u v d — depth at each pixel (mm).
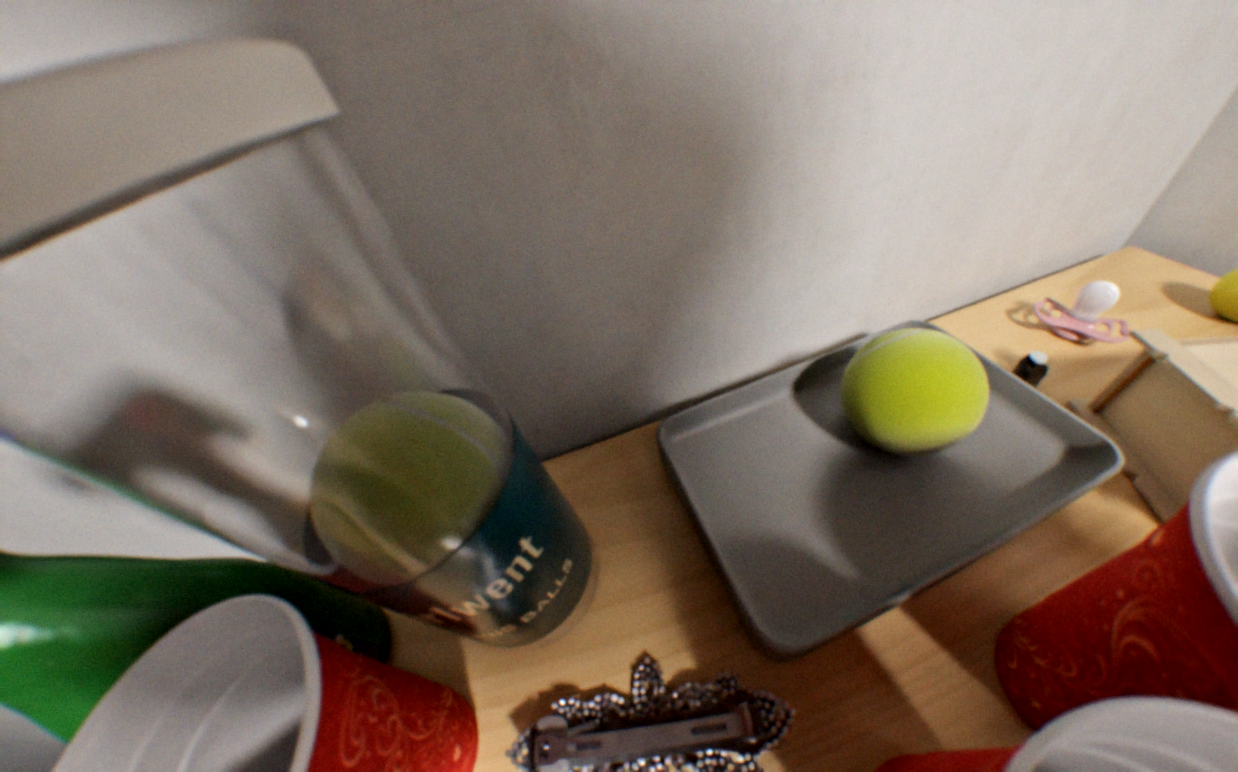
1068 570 142
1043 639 103
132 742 80
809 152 168
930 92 161
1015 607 139
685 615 166
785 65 140
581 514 213
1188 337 206
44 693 81
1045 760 73
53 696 83
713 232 185
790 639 142
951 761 77
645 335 218
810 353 274
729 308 222
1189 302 225
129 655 92
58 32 78
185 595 105
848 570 155
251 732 104
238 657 100
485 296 174
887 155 179
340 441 95
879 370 160
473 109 123
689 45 127
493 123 128
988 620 138
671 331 222
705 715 131
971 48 151
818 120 159
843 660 141
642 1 115
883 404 158
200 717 94
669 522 200
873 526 166
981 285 280
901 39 142
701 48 129
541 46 116
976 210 222
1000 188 215
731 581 146
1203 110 214
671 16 120
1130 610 76
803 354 272
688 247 187
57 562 88
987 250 252
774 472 196
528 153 139
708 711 132
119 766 76
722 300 216
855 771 117
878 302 257
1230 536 80
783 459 200
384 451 92
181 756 88
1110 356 210
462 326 181
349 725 84
